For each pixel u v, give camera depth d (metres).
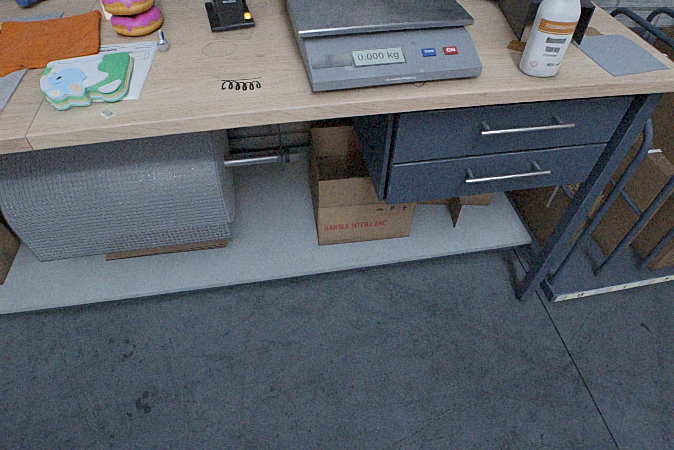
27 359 1.313
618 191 1.111
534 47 0.719
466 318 1.434
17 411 1.205
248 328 1.403
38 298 1.236
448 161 0.896
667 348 1.357
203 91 0.711
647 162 1.309
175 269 1.313
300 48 0.772
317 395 1.261
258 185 1.561
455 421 1.213
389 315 1.440
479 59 0.730
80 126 0.647
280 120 0.696
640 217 1.258
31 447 1.141
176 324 1.408
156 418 1.208
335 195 1.208
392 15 0.743
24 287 1.260
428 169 0.904
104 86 0.677
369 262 1.339
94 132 0.651
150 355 1.334
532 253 1.392
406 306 1.463
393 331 1.401
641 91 0.777
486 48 0.824
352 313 1.444
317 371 1.310
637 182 1.359
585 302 1.475
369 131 0.997
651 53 0.834
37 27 0.850
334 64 0.698
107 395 1.247
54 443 1.152
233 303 1.464
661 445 1.158
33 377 1.275
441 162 0.894
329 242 1.371
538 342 1.376
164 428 1.190
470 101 0.732
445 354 1.349
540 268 1.317
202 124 0.676
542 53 0.719
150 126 0.661
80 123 0.652
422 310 1.453
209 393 1.259
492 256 1.606
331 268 1.326
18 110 0.677
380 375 1.303
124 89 0.692
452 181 0.945
